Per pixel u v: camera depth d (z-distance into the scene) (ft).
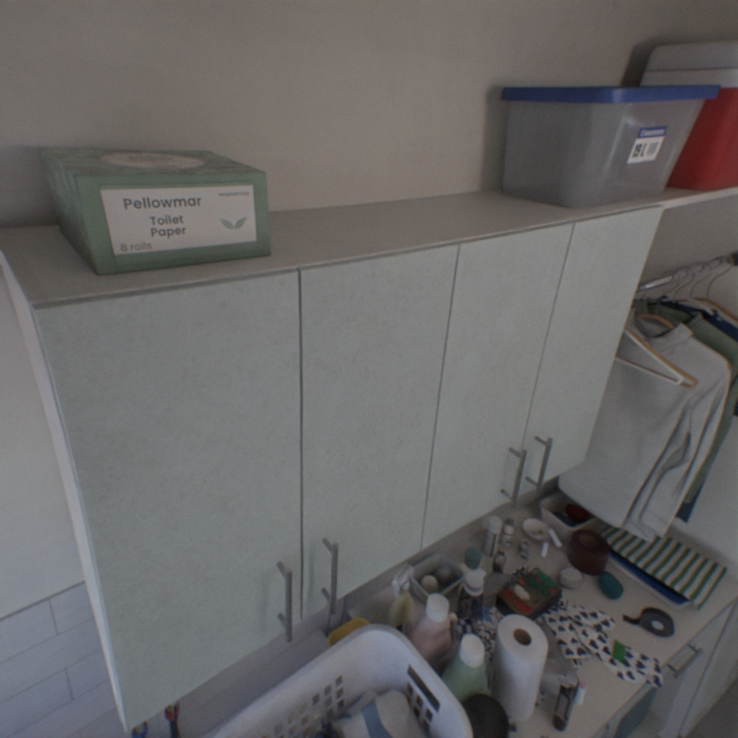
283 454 2.800
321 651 5.353
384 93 3.577
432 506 3.872
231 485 2.678
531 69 4.249
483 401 3.720
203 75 2.919
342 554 3.456
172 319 2.151
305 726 4.453
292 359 2.581
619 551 6.407
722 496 6.347
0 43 2.455
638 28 4.767
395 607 5.248
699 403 5.099
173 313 2.144
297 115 3.288
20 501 3.271
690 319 5.258
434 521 3.969
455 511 4.091
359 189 3.746
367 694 4.583
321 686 4.462
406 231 3.133
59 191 2.356
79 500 2.318
